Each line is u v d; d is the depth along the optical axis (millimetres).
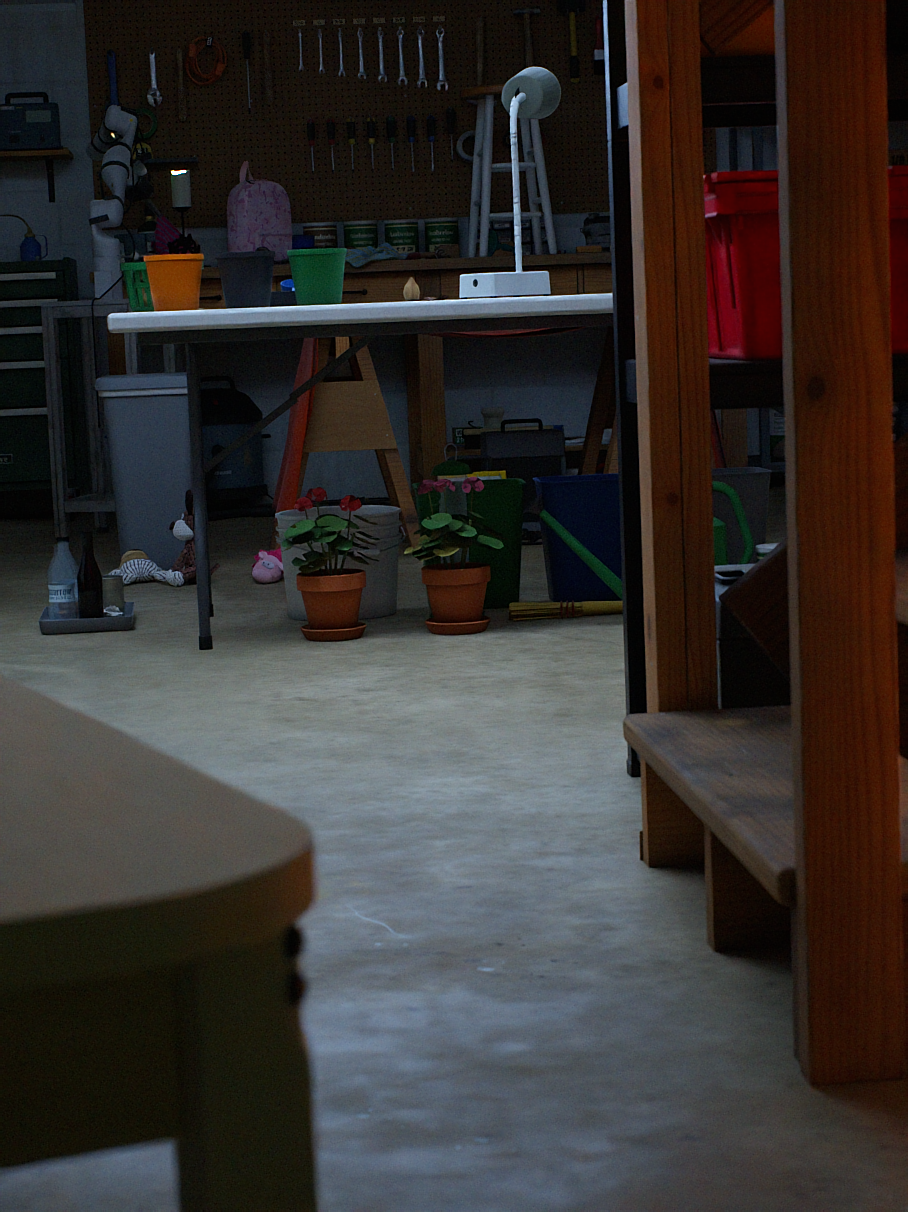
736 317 3272
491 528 5805
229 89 9215
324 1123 2179
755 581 3129
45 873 896
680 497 3116
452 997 2561
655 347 3091
